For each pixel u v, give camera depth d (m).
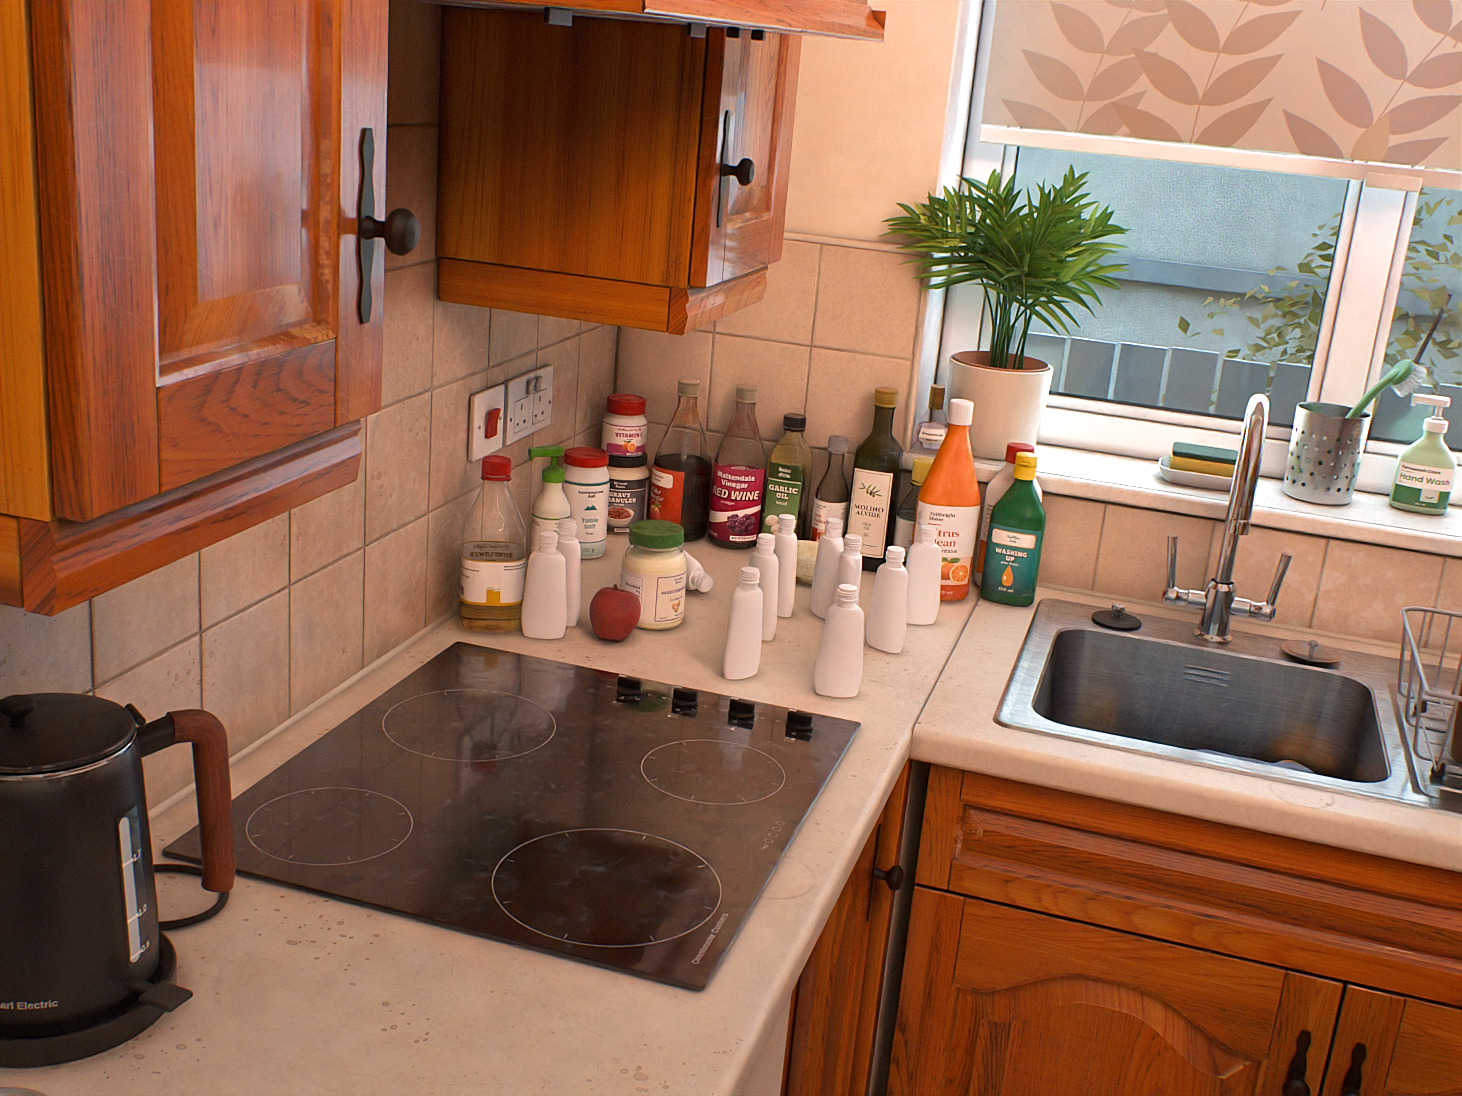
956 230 2.240
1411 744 1.900
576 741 1.690
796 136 2.288
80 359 0.786
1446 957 1.723
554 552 1.951
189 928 1.301
